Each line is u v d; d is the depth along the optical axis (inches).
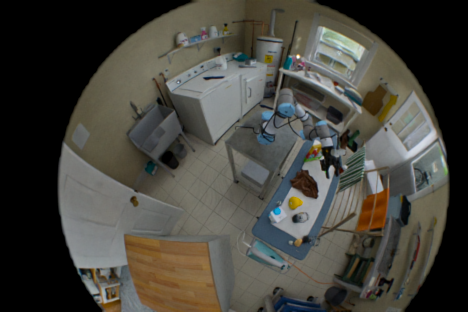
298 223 28.56
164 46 19.02
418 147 25.49
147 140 36.29
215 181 67.18
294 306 33.13
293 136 36.34
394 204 39.45
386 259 28.46
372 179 60.80
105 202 15.75
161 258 22.30
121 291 32.39
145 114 40.69
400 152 44.80
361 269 48.48
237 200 64.72
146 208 33.28
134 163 52.32
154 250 22.69
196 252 23.82
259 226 28.20
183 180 66.53
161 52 21.24
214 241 31.18
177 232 57.76
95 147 20.88
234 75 45.92
